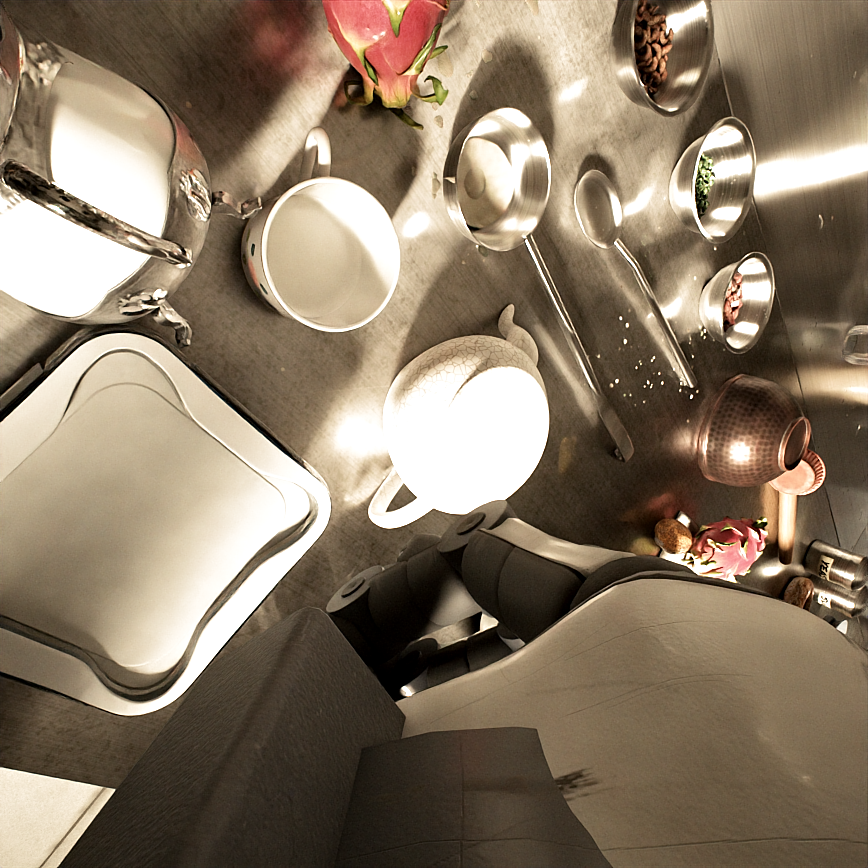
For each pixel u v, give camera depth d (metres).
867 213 0.792
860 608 0.999
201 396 0.255
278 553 0.299
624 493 0.604
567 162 0.437
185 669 0.285
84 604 0.255
